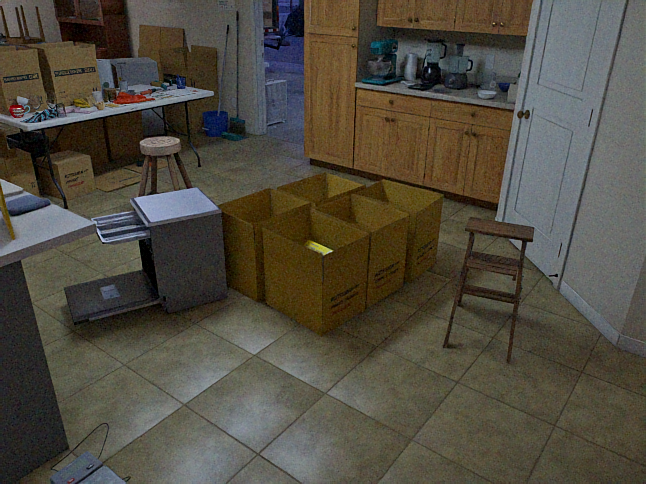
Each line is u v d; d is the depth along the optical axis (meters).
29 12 8.889
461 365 2.692
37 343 1.948
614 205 2.817
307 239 3.272
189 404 2.417
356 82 4.797
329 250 3.118
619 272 2.802
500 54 4.565
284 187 3.550
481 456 2.175
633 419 2.373
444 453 2.187
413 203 3.627
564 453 2.196
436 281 3.445
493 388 2.542
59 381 2.542
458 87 4.528
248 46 6.245
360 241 2.872
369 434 2.272
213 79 6.650
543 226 3.519
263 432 2.274
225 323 2.990
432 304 3.198
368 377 2.600
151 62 6.174
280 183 5.065
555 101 3.312
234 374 2.605
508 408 2.424
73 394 2.467
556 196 3.354
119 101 4.678
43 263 3.585
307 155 5.467
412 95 4.533
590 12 2.945
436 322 3.029
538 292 3.341
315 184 3.759
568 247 3.236
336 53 4.849
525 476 2.090
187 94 5.069
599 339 2.906
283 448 2.198
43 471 2.078
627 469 2.128
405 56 4.919
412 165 4.763
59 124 4.131
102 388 2.503
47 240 1.839
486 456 2.176
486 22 4.241
